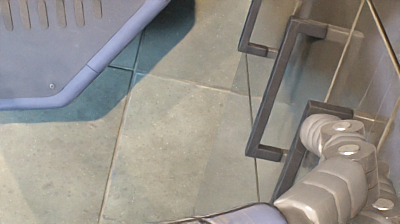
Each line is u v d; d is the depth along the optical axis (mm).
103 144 1348
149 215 1429
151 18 957
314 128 234
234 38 1242
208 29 1234
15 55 977
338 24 669
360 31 603
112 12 946
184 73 1276
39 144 1350
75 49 973
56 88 1002
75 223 1441
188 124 1326
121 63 1266
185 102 1304
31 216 1434
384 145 502
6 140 1346
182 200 1410
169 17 1224
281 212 177
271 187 784
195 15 1222
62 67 986
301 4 824
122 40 969
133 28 960
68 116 1319
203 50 1254
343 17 658
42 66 985
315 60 721
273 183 780
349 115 578
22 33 961
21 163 1371
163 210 1423
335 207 185
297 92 763
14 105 1018
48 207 1422
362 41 593
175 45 1249
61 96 1009
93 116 1319
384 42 544
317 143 230
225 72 1274
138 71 1276
